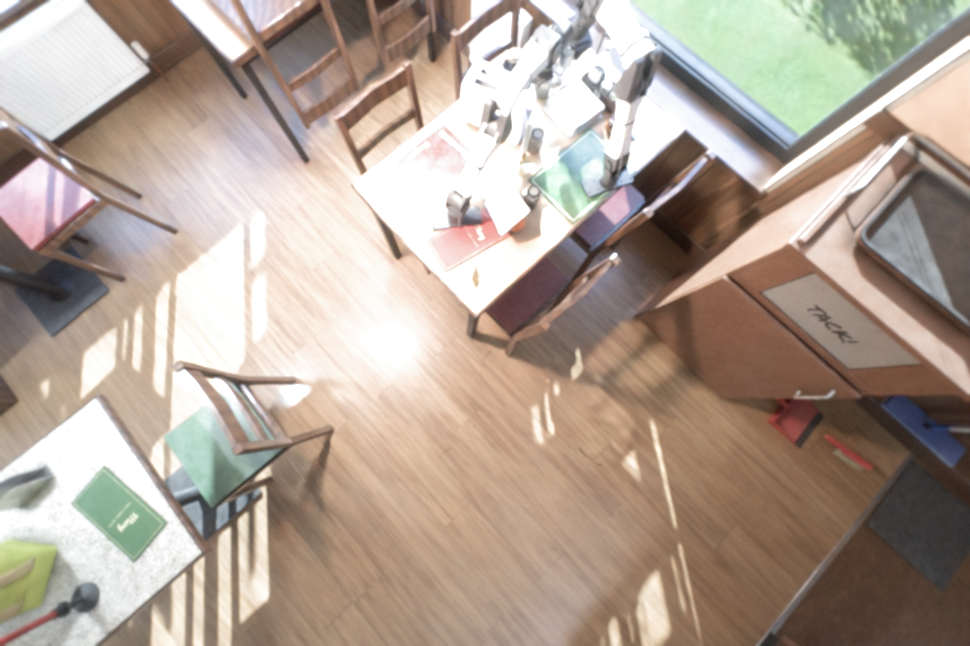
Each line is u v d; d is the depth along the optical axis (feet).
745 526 6.206
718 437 6.475
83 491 4.012
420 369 6.697
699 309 5.254
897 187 3.572
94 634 3.771
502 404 6.581
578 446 6.447
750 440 6.466
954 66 3.243
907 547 6.130
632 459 6.407
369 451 6.431
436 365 6.710
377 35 6.008
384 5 8.199
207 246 7.139
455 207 4.230
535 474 6.361
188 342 6.790
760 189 5.203
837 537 6.174
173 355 6.745
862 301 3.459
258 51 5.057
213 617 5.954
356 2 8.214
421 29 6.492
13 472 4.064
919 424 5.661
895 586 6.037
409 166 4.742
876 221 3.533
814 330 4.144
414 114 5.290
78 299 6.894
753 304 4.448
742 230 5.675
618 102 3.733
